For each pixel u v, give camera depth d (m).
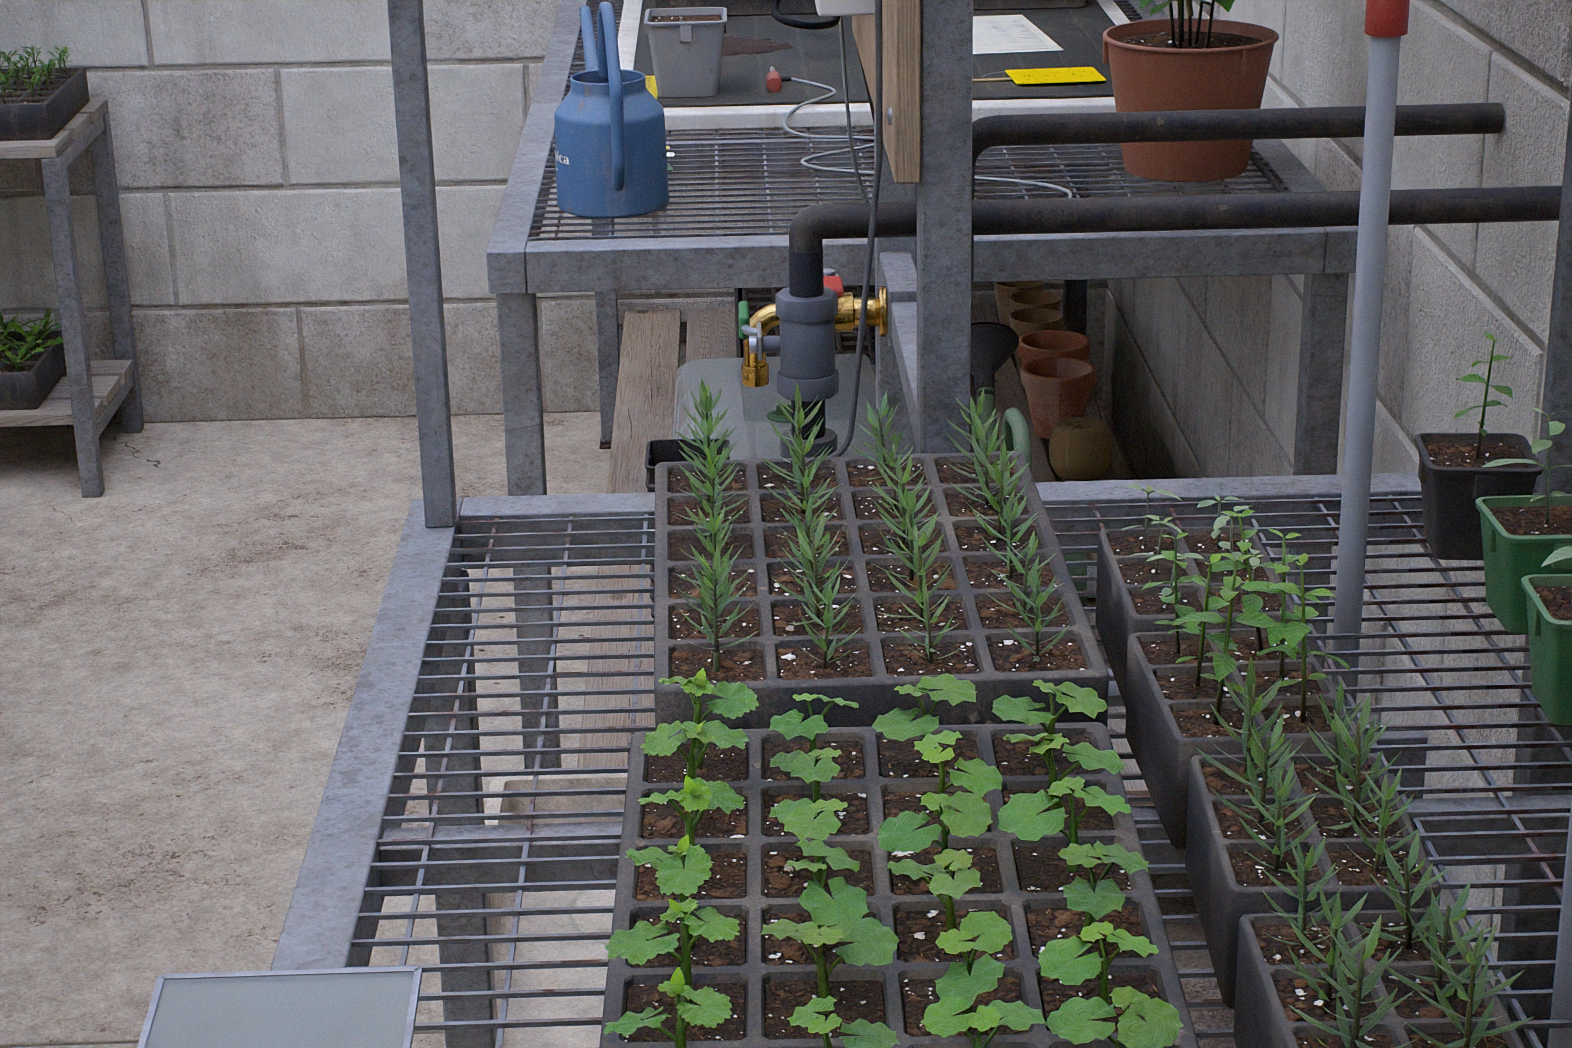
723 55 3.108
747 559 1.514
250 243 4.356
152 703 3.404
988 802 1.233
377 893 1.281
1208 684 1.349
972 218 1.865
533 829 1.350
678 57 2.869
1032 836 1.145
